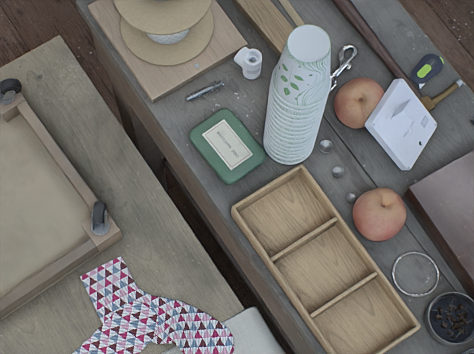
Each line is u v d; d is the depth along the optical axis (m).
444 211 1.322
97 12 1.460
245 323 1.577
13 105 1.650
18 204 1.632
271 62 1.455
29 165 1.656
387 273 1.347
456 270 1.329
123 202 1.649
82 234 1.616
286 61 1.113
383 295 1.331
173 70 1.429
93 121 1.698
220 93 1.437
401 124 1.369
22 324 1.576
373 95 1.355
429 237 1.362
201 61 1.434
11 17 2.459
